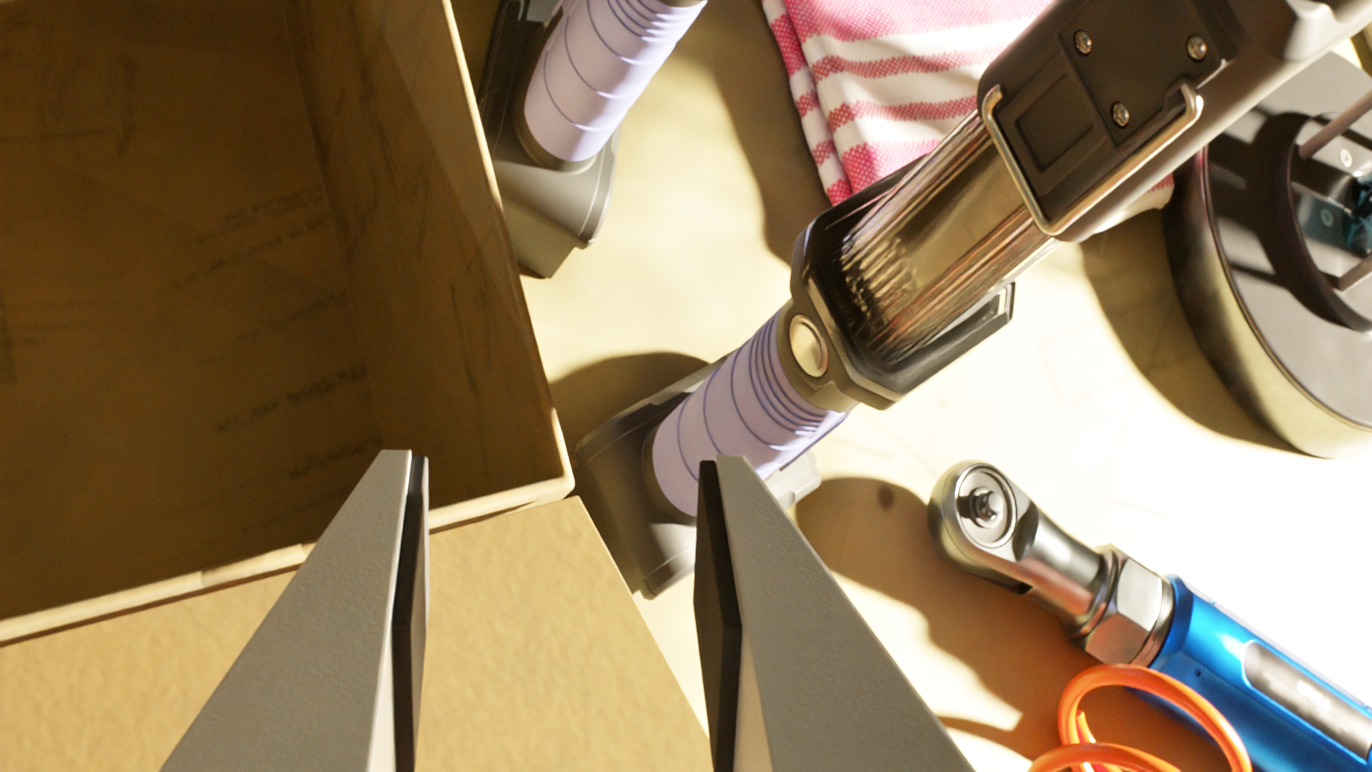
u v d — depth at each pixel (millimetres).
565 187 611
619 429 593
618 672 442
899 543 676
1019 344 727
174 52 607
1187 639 665
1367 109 729
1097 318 749
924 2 743
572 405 636
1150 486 735
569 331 644
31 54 585
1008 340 726
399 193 554
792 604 187
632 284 660
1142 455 738
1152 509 732
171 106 601
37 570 540
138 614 422
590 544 469
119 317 573
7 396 550
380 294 582
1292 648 744
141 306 577
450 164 515
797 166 706
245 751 161
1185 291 766
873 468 681
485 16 667
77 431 557
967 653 675
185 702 409
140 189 588
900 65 724
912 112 718
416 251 548
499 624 444
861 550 669
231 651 421
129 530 555
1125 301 758
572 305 648
